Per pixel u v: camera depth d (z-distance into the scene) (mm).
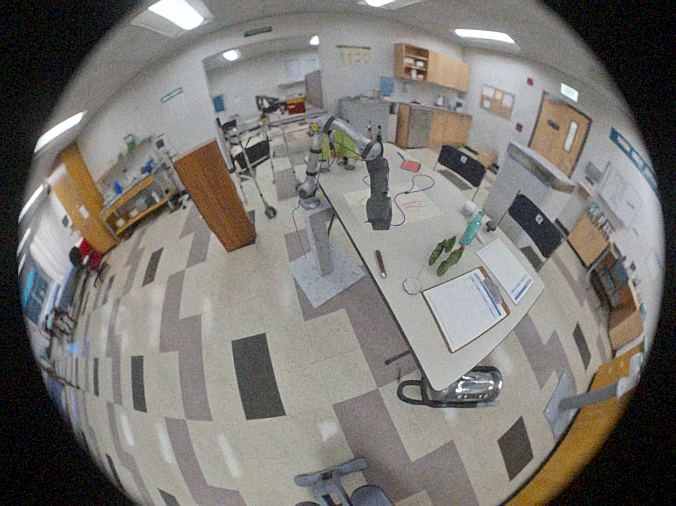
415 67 2028
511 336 1015
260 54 3056
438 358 435
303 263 1563
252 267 1574
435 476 483
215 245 1776
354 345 1148
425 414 810
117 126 975
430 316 517
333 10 1098
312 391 964
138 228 2270
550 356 779
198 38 807
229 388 935
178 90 1337
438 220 776
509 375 828
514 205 980
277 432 773
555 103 844
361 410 877
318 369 1055
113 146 1147
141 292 1393
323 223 1088
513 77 1294
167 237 1959
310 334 1206
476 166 1180
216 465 505
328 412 876
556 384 584
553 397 517
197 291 1424
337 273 1489
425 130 2863
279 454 668
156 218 2351
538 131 1512
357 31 1540
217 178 1188
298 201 1017
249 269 1562
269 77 3934
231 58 2523
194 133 2040
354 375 1024
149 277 1531
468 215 783
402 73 2124
